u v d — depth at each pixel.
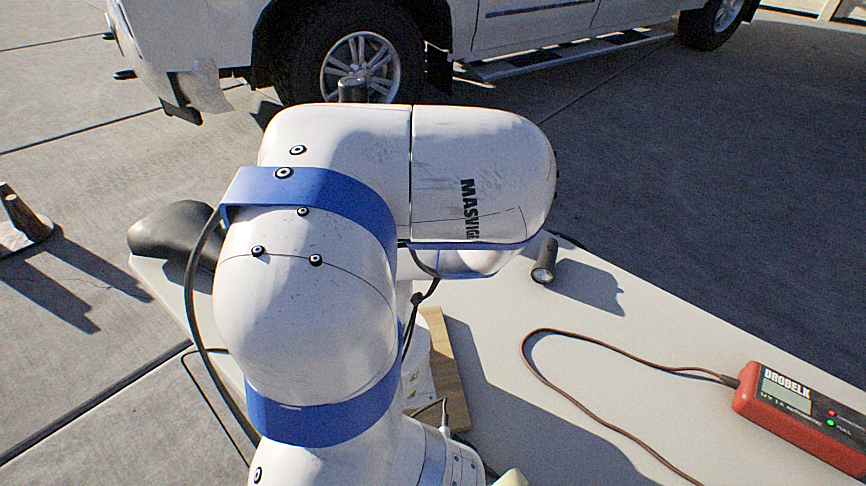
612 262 1.896
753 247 2.017
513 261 0.810
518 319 0.705
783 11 5.960
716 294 1.775
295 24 2.030
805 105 3.378
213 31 1.767
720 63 4.083
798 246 2.037
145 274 0.745
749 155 2.708
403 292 0.470
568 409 0.590
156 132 2.602
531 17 2.724
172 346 1.475
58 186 2.144
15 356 1.420
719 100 3.379
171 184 2.199
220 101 1.934
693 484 0.523
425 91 3.260
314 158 0.201
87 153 2.388
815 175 2.553
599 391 0.613
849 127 3.097
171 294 0.714
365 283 0.177
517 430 0.565
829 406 0.564
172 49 1.749
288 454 0.230
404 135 0.222
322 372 0.174
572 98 3.281
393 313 0.200
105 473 1.165
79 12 4.442
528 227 0.249
